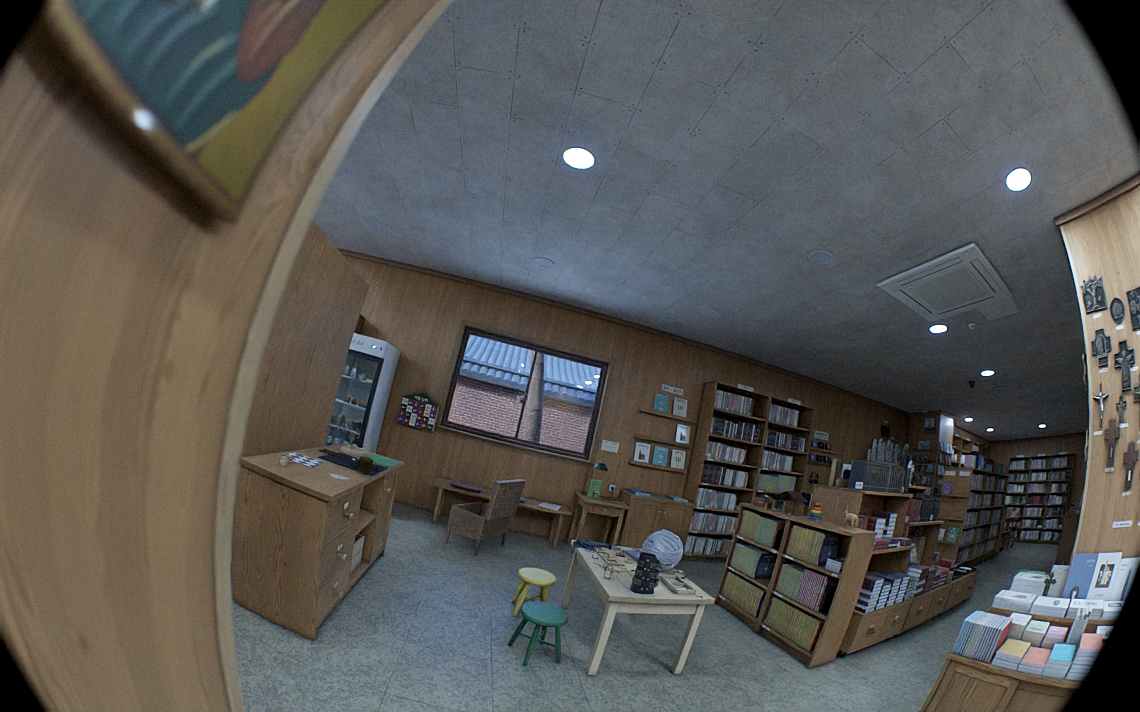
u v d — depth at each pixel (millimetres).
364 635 1402
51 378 62
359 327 4186
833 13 723
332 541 1405
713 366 4844
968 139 806
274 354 1680
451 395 4379
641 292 3758
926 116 876
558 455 4325
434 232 3425
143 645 93
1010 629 394
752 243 2389
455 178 2485
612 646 1892
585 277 3733
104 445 101
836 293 2605
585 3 1056
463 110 1796
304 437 2188
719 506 4257
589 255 3251
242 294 224
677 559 2057
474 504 3584
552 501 4266
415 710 997
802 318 3259
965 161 918
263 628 1080
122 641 74
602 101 1576
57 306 63
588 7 1073
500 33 1263
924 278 1853
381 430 4103
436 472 4125
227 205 161
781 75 1107
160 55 64
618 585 1762
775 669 1568
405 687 1125
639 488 4438
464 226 3198
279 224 247
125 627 82
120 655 65
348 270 2352
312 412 2260
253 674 777
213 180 141
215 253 182
